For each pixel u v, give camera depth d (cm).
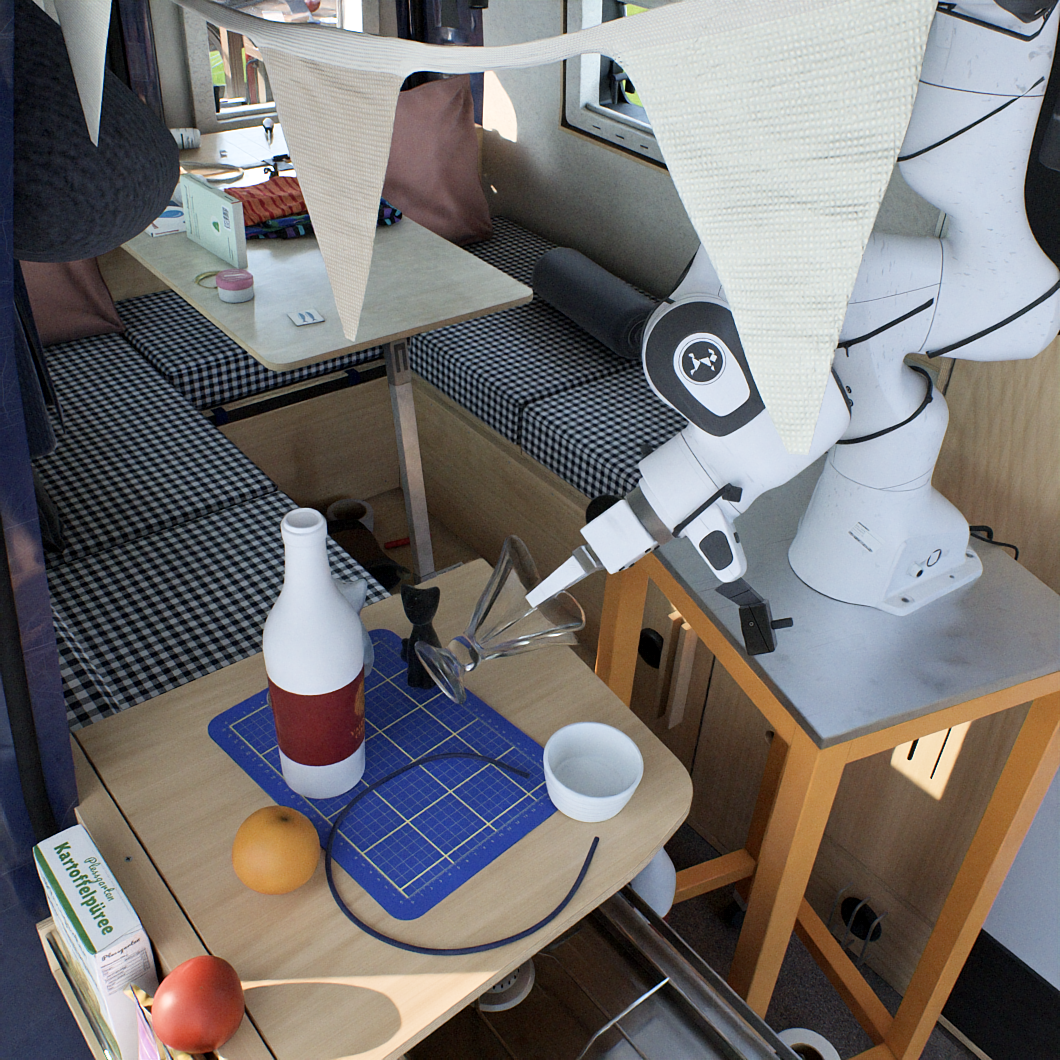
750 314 37.8
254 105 291.1
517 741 106.8
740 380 89.0
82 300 228.0
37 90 79.4
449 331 245.9
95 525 181.3
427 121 271.0
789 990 198.8
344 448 260.3
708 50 35.2
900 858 187.7
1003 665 116.1
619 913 109.6
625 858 96.8
